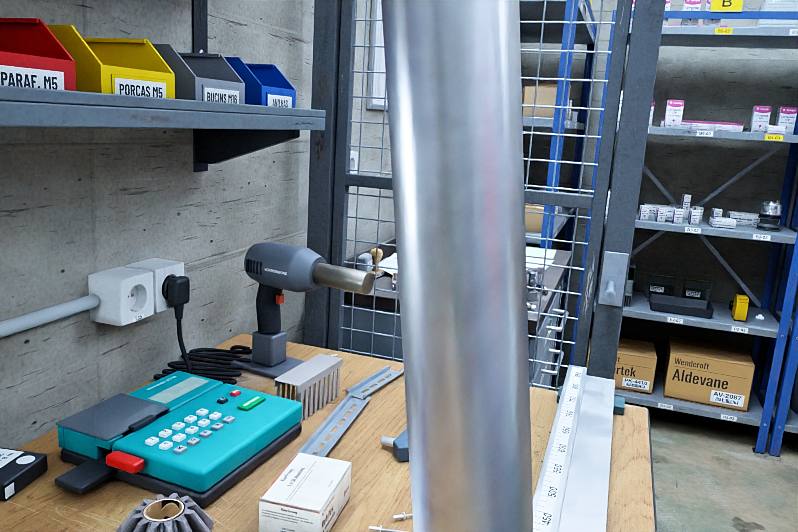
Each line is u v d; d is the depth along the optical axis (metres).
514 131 0.109
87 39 0.751
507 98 0.106
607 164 1.187
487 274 0.108
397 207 0.113
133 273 0.905
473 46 0.102
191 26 1.020
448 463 0.114
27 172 0.773
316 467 0.699
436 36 0.102
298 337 1.518
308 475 0.682
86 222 0.869
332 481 0.674
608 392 0.961
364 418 0.917
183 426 0.764
